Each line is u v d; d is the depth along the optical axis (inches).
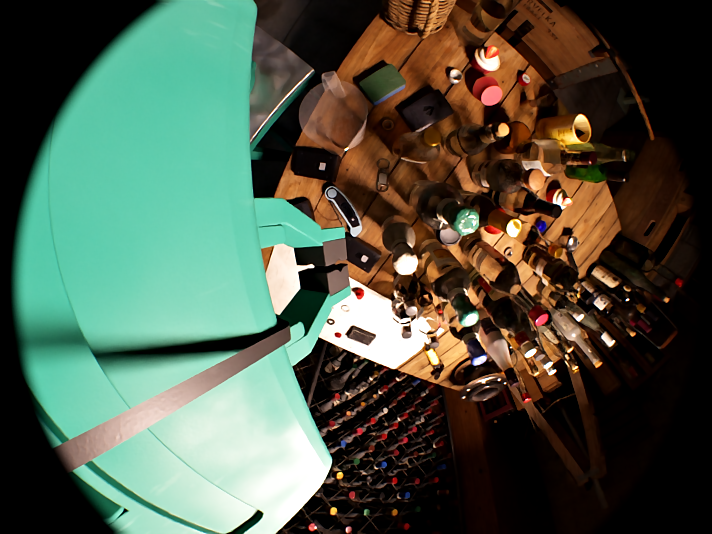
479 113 12.26
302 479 2.01
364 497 20.49
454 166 15.75
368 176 17.45
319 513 17.28
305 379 42.46
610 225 14.02
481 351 13.48
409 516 20.35
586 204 13.94
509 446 32.30
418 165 16.27
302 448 2.03
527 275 20.97
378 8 18.73
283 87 14.61
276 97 15.30
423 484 25.91
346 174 17.52
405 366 33.57
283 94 15.13
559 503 16.37
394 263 10.96
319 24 22.13
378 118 14.12
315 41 25.31
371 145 15.69
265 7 16.88
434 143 8.76
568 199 12.41
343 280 3.22
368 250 20.52
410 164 16.32
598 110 18.76
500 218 9.59
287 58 12.41
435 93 11.27
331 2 17.74
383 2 5.70
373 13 19.83
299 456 1.98
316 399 39.79
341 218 20.16
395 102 13.04
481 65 8.59
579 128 7.78
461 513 20.50
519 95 10.03
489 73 9.58
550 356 25.02
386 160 16.34
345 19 21.27
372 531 16.85
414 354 31.37
